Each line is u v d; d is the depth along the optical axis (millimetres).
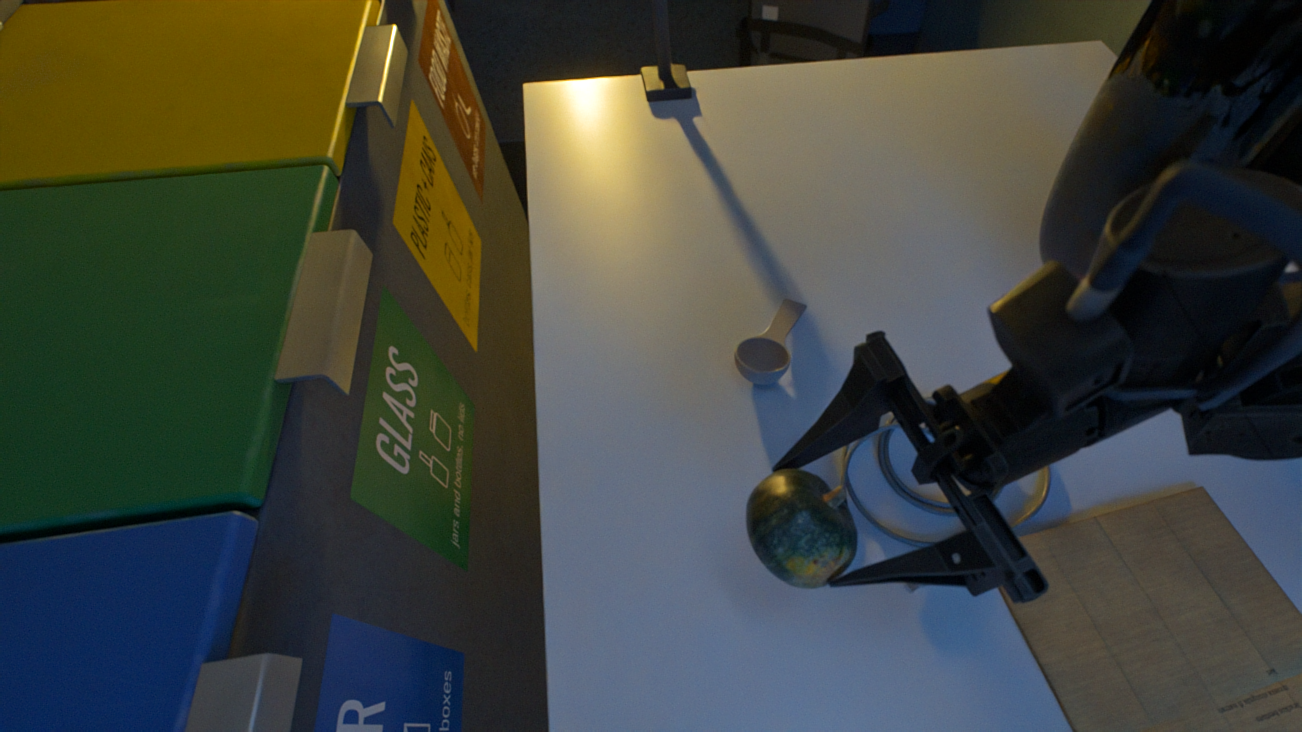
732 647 332
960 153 576
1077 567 358
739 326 454
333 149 440
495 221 916
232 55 497
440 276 632
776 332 427
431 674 467
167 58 492
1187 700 321
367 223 482
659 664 326
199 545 279
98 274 365
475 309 738
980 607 348
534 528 856
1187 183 116
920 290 480
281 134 443
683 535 366
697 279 479
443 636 501
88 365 330
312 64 493
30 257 371
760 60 1583
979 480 259
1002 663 332
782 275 484
